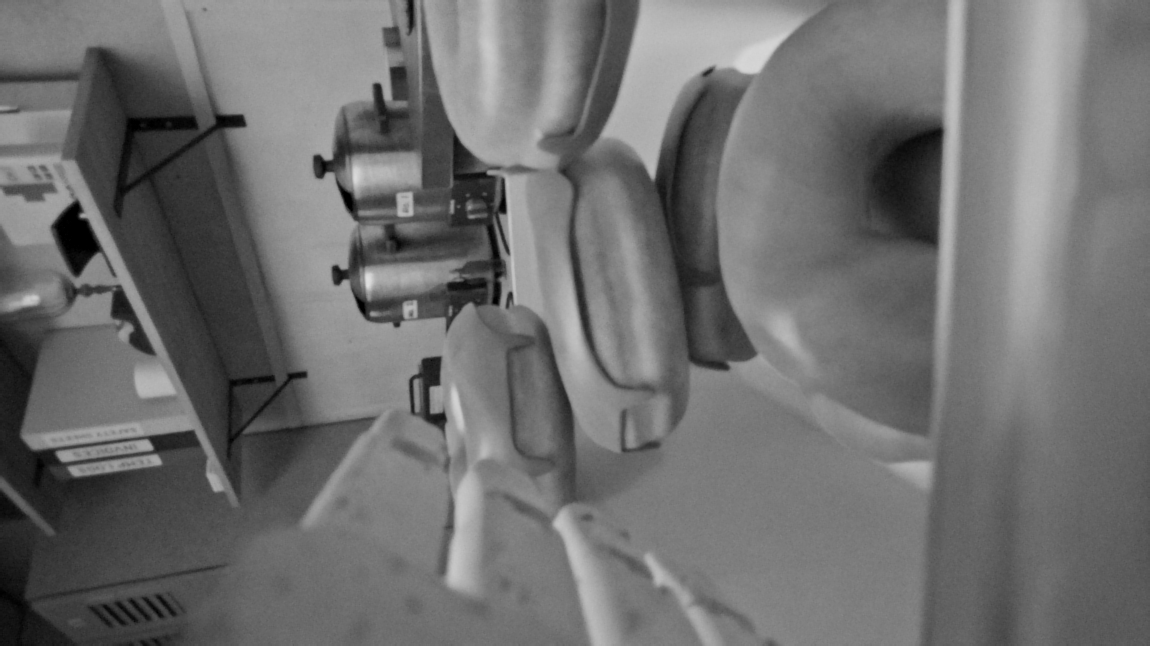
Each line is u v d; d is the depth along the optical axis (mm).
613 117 331
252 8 1190
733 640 110
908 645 173
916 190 179
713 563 215
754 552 218
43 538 1862
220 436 1733
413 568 56
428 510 93
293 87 1316
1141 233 82
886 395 149
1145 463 102
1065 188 79
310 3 1206
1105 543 90
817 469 263
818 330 153
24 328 1608
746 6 247
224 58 1246
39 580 1802
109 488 1960
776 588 200
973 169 82
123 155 1232
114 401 1536
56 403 1517
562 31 150
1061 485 87
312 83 1319
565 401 253
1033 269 82
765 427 302
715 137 223
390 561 56
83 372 1570
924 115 162
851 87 157
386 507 87
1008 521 89
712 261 223
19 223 1266
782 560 212
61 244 1168
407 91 993
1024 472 87
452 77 191
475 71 160
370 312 1365
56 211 1265
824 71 158
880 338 146
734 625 116
